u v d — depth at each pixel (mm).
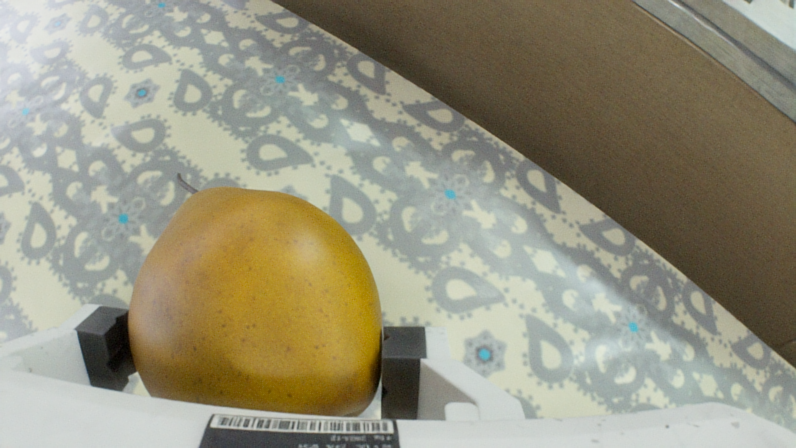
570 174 481
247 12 454
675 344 349
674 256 464
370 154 393
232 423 66
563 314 351
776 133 299
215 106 398
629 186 442
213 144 381
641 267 376
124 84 400
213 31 438
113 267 326
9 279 309
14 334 292
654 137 384
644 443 61
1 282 307
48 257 322
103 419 63
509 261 365
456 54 458
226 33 438
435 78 499
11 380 68
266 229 104
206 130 387
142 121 384
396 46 497
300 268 101
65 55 411
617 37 341
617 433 64
